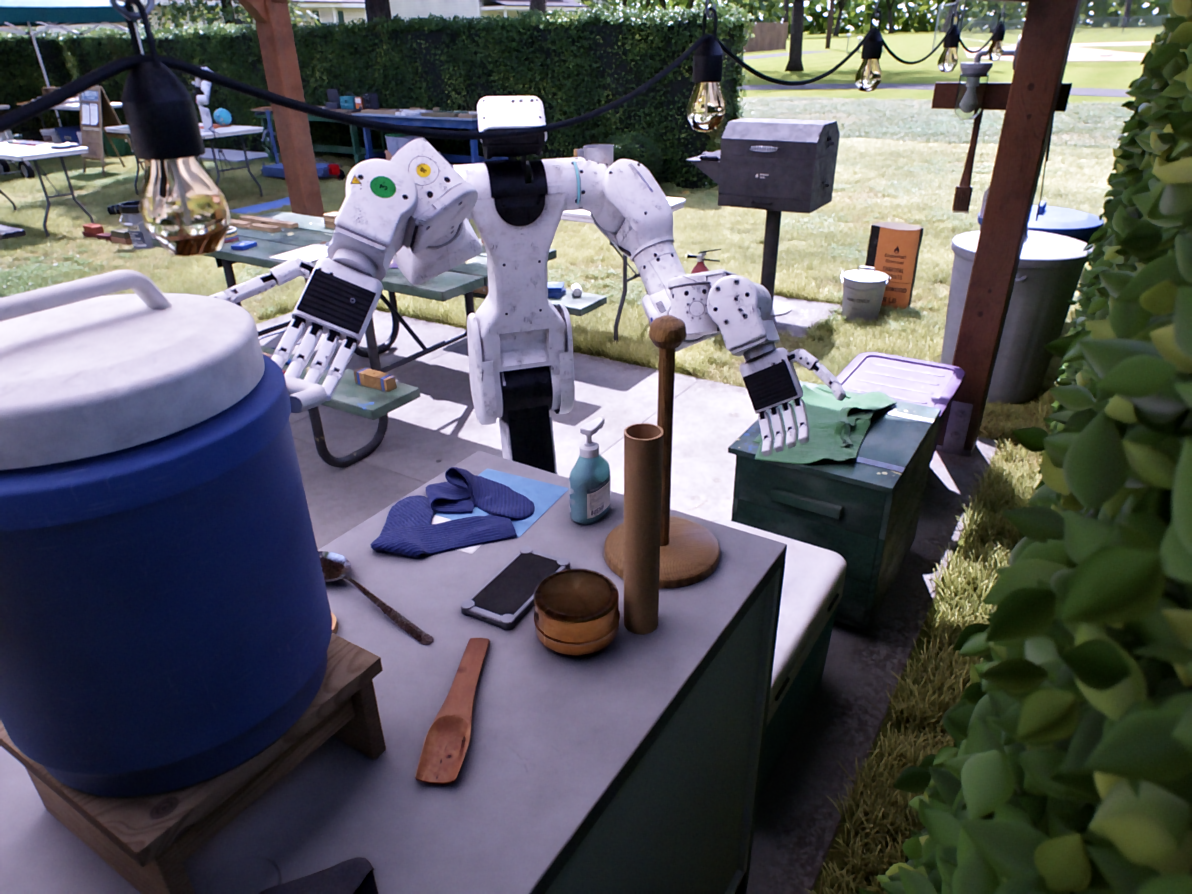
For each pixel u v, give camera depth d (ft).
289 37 14.812
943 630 7.513
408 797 2.667
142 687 1.986
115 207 26.961
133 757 2.070
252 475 2.023
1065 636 1.249
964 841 1.336
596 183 5.212
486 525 4.084
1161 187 1.494
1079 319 4.058
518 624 3.434
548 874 2.442
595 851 2.840
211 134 27.044
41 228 24.995
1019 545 1.873
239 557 2.033
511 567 3.739
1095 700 0.841
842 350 14.186
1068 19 8.347
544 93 30.508
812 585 6.248
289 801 2.665
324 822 2.590
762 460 7.335
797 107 56.156
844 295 15.793
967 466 10.542
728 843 4.595
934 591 8.240
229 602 2.042
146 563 1.862
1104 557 0.540
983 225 9.547
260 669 2.181
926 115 49.224
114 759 2.063
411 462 10.989
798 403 4.098
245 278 19.291
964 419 10.587
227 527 1.980
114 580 1.842
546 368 5.933
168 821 2.130
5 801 2.693
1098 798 0.898
